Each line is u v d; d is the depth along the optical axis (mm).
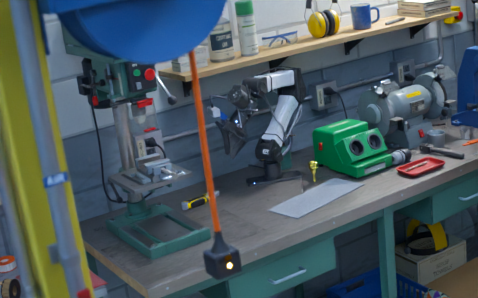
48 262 906
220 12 932
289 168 2939
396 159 2792
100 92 2479
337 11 3127
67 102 2591
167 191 2868
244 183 2845
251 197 2700
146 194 2823
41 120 827
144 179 2337
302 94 2871
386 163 2779
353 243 3428
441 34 3447
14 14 791
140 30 883
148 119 2770
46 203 891
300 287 3204
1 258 2506
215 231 1069
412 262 3303
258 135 3040
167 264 2264
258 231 2410
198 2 916
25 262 913
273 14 2965
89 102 2530
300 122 3138
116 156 2728
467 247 3879
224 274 1071
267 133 2799
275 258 2392
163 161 2360
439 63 3504
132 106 2329
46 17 2490
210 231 2459
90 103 2526
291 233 2363
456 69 3577
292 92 2848
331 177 2785
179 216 2515
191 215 2611
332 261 2533
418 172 2665
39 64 817
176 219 2500
